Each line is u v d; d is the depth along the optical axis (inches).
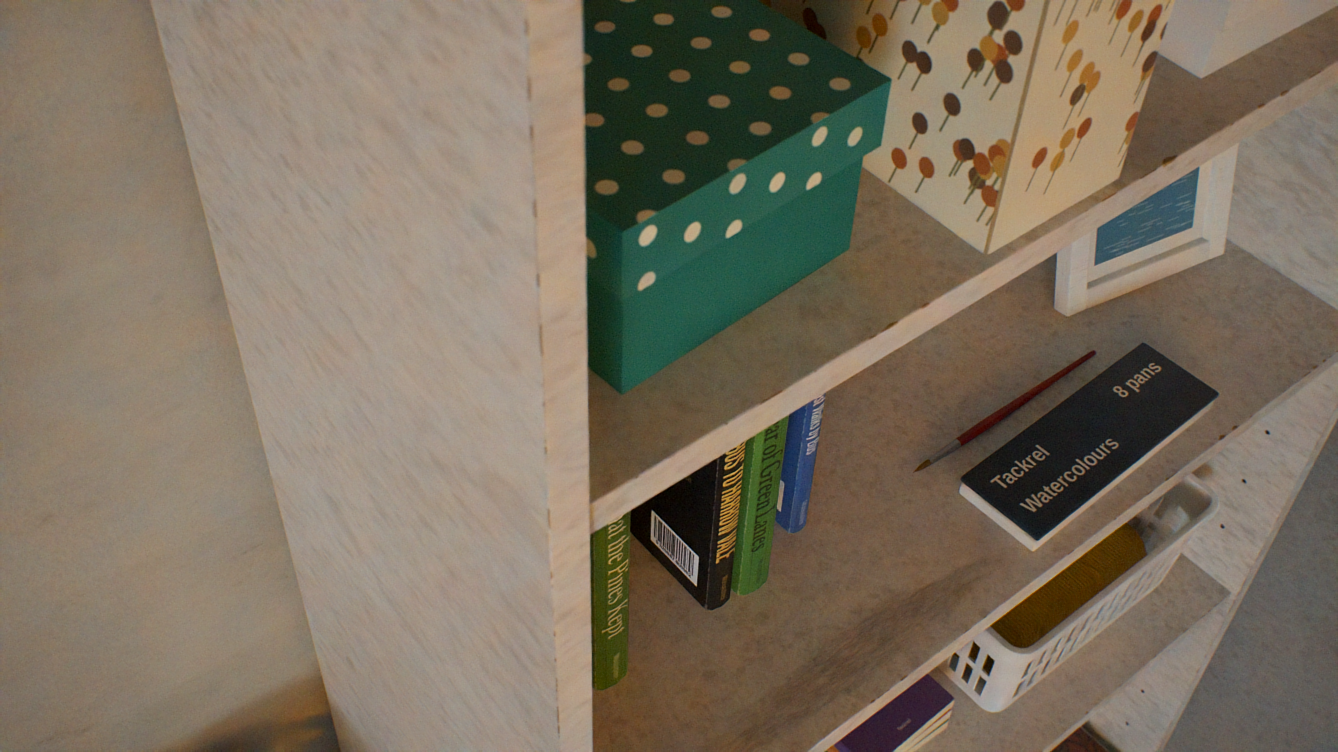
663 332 22.31
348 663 34.75
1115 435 39.54
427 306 20.10
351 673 35.27
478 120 16.25
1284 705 56.99
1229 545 52.52
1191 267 45.53
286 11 19.42
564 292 17.32
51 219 26.12
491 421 20.10
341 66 18.74
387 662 31.68
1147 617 52.55
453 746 30.26
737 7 23.82
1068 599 50.46
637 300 21.32
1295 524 52.44
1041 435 39.43
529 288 17.15
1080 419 39.90
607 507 21.31
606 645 32.95
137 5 24.78
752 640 35.34
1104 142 25.46
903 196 26.12
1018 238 25.44
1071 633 51.84
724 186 20.94
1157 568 50.96
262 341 28.05
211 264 29.06
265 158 22.91
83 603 32.28
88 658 33.41
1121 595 49.85
